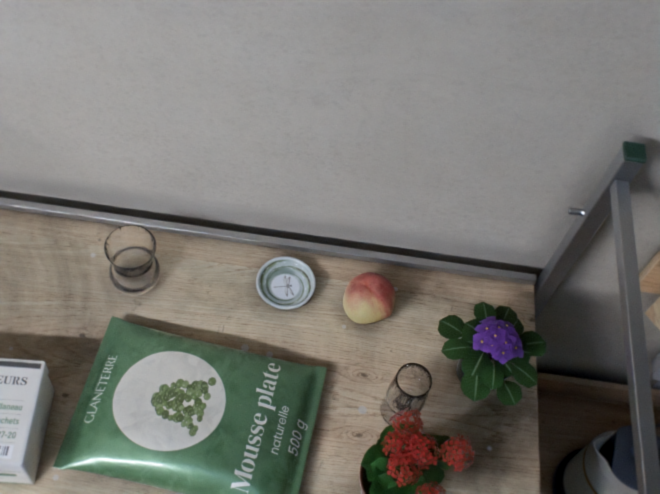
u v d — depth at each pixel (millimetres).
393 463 1064
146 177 1388
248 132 1263
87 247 1397
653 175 1247
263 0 1045
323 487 1230
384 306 1327
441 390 1328
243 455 1186
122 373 1239
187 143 1300
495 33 1050
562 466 1738
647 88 1101
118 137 1306
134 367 1242
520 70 1098
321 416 1286
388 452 1123
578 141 1201
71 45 1147
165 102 1225
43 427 1215
